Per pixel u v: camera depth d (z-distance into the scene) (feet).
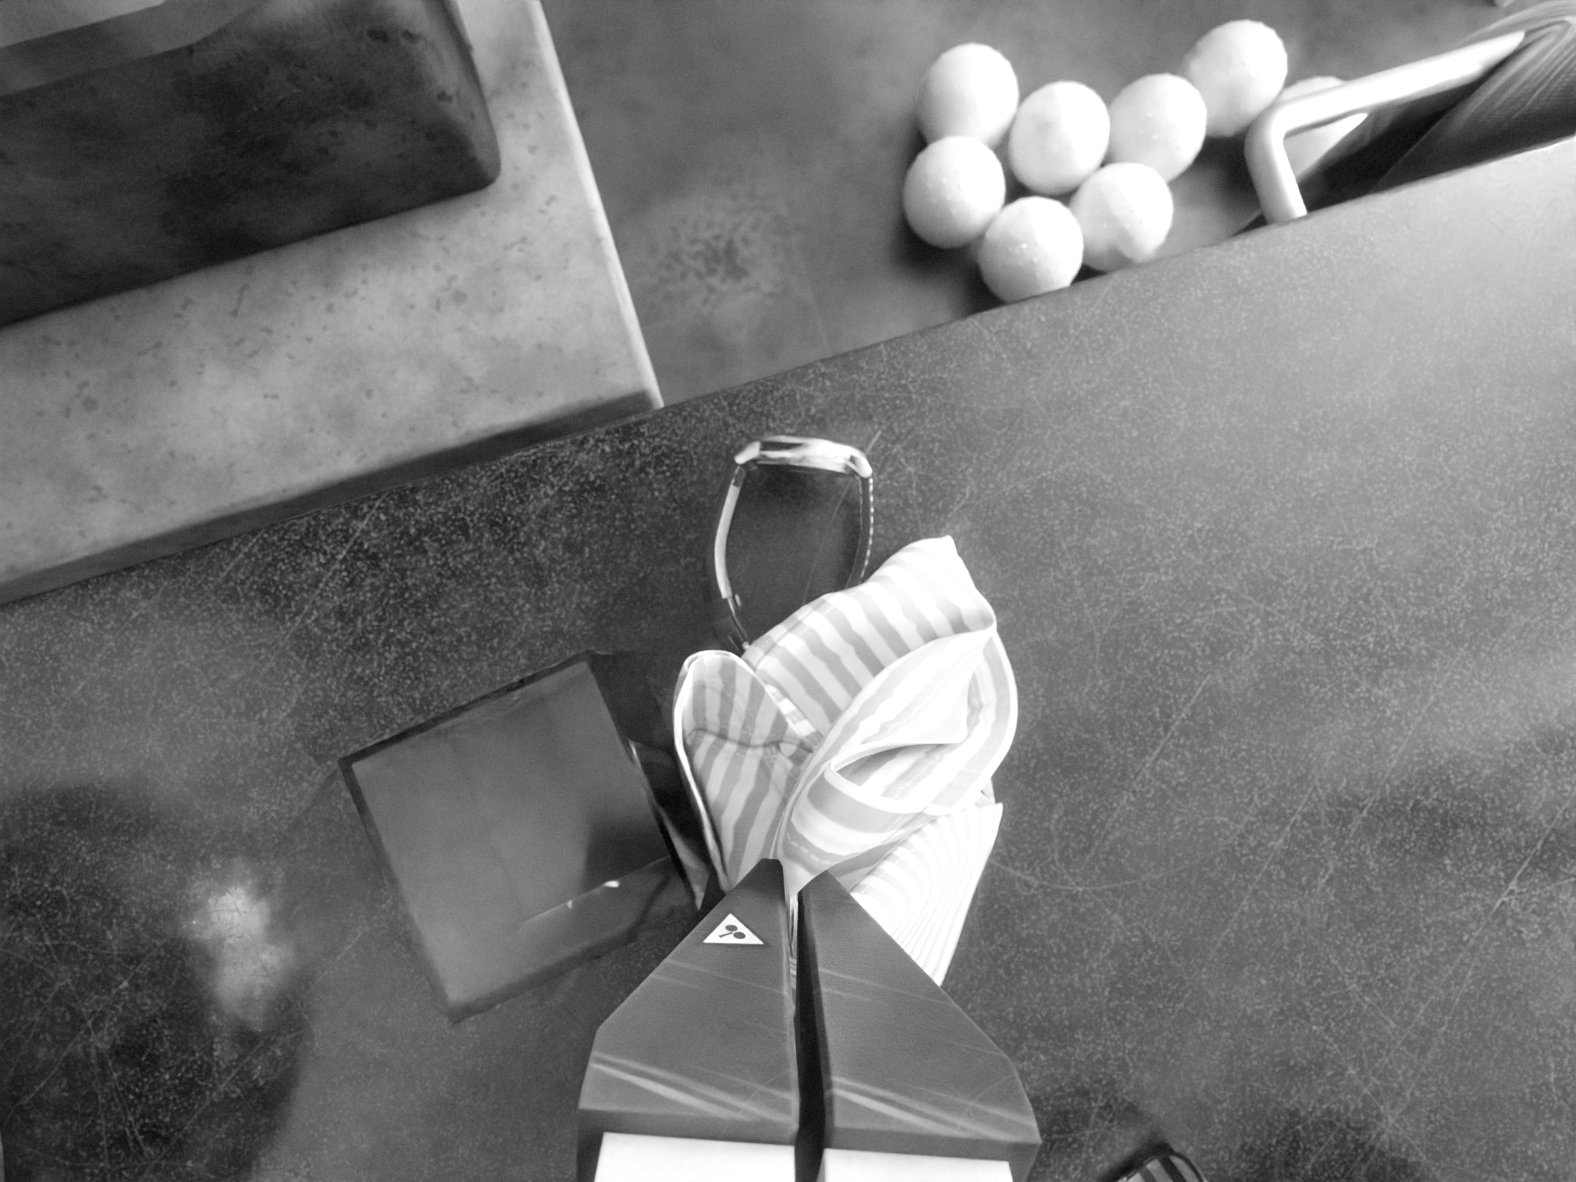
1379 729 1.047
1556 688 1.057
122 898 0.994
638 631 1.030
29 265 1.629
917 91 4.031
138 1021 0.986
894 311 3.961
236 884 0.998
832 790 0.464
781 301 3.950
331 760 1.010
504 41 1.886
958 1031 0.383
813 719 0.979
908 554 0.962
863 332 3.951
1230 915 1.028
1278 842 1.035
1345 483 1.065
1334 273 1.082
